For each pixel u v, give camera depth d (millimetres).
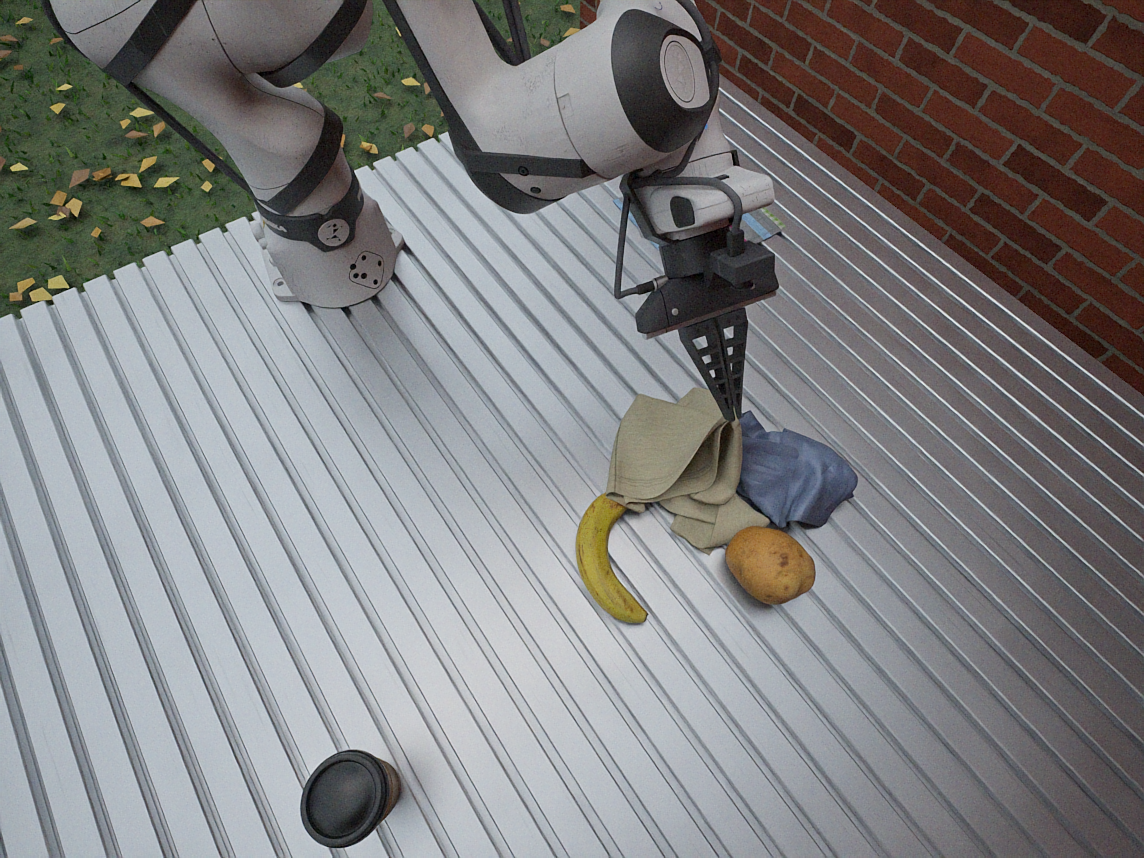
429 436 718
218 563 639
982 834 548
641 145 404
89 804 536
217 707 579
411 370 759
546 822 551
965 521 689
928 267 869
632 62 375
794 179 947
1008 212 1366
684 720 589
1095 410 769
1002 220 1385
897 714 592
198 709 574
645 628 622
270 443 706
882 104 1469
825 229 898
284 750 561
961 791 563
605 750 580
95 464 687
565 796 551
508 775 559
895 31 1358
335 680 590
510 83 427
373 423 723
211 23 507
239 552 645
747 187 442
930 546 674
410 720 576
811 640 624
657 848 535
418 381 752
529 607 628
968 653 621
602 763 564
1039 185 1287
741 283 471
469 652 606
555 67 400
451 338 784
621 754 568
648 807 549
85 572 630
